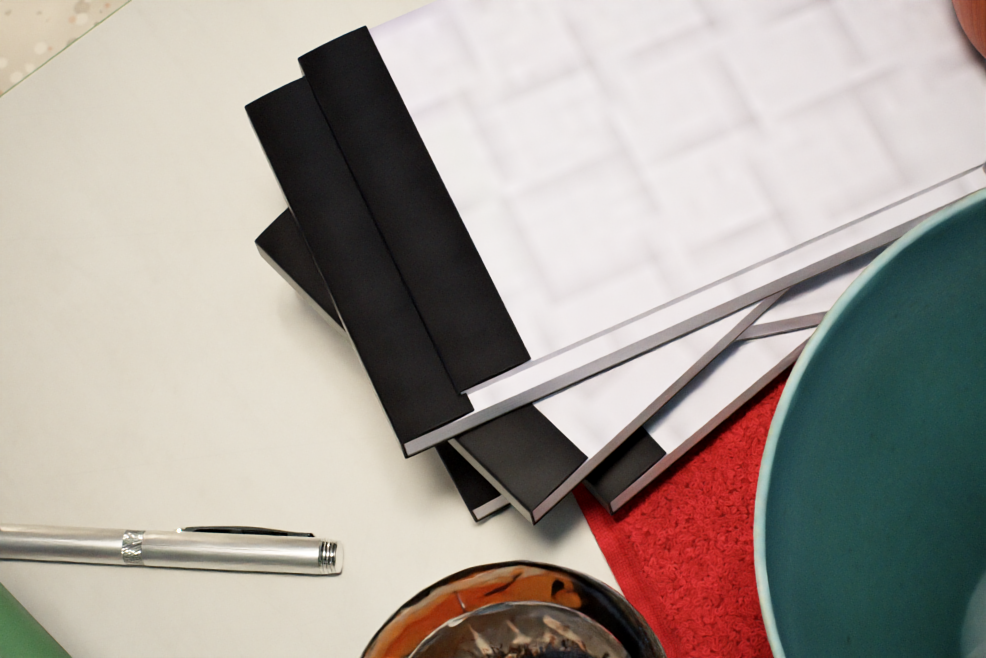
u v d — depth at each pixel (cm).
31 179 79.9
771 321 70.4
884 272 61.3
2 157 80.3
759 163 69.6
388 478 74.5
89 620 74.5
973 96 69.9
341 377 75.9
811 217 68.9
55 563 75.3
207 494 75.3
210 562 73.7
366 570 73.7
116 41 81.1
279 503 74.8
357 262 69.6
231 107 79.6
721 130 70.1
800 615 62.6
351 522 74.3
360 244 69.8
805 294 70.6
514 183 69.9
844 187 69.1
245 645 73.5
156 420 76.4
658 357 69.2
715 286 68.7
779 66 70.7
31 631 66.1
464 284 68.7
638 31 71.5
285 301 77.0
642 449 70.5
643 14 71.7
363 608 73.3
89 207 79.2
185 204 78.7
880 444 66.0
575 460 68.1
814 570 64.0
